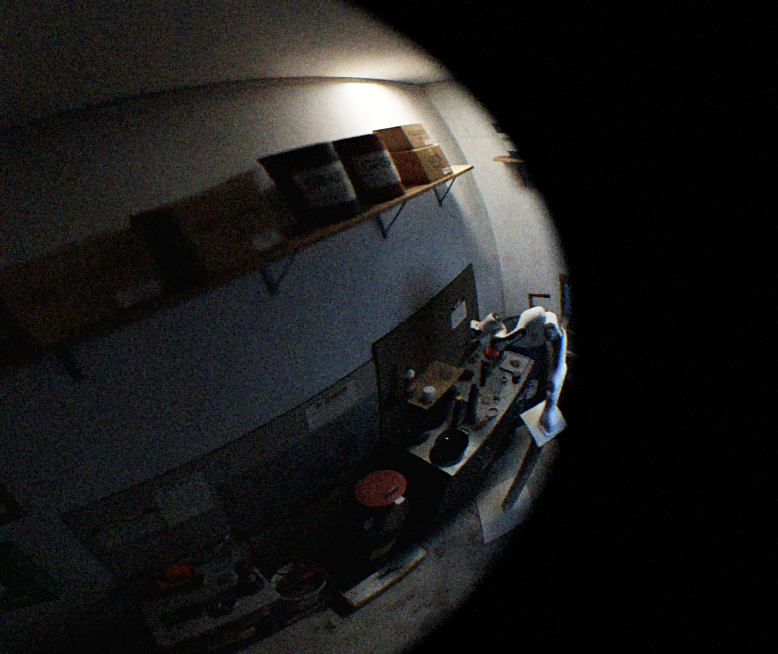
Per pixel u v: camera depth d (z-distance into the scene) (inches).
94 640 73.08
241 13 16.86
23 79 28.17
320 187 37.61
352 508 57.57
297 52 27.86
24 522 58.91
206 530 63.19
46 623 68.87
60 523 59.59
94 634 72.57
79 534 60.70
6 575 54.26
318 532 69.34
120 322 37.75
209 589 53.71
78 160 45.53
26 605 57.27
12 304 36.70
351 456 62.90
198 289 37.54
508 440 47.64
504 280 57.81
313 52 27.30
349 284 53.14
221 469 59.14
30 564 59.02
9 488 56.80
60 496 57.99
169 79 37.41
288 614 54.61
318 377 56.99
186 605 51.82
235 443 57.95
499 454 46.94
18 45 20.65
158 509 60.15
